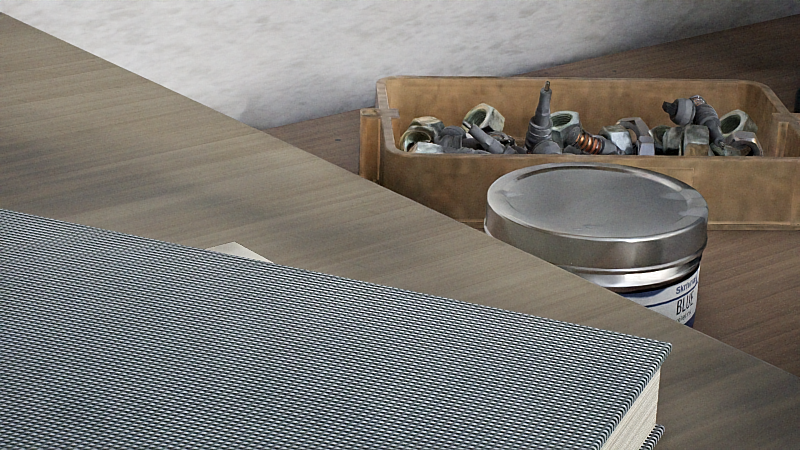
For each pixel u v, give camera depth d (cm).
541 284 49.0
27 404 36.8
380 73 98.8
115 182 55.3
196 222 52.5
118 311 41.1
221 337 40.0
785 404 42.8
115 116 61.2
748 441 41.0
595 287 48.9
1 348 39.1
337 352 39.4
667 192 70.4
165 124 60.6
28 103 62.2
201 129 60.2
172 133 59.7
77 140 58.8
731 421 41.9
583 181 71.3
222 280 42.9
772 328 71.2
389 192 55.2
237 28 91.9
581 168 72.6
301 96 95.8
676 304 67.9
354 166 87.1
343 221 52.9
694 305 69.5
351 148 89.5
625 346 40.1
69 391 37.4
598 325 46.6
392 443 35.7
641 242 65.8
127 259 43.9
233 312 41.2
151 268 43.4
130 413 36.5
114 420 36.2
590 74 102.4
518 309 47.4
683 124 84.6
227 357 39.0
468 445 35.7
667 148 85.2
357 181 56.0
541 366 39.1
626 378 38.7
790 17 115.3
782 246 79.2
